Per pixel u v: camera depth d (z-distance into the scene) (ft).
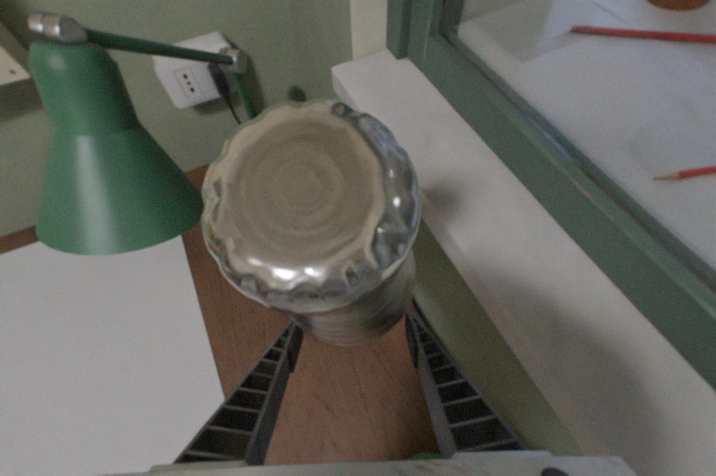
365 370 1.603
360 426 1.495
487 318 1.159
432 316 1.706
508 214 0.962
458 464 0.253
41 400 1.596
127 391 1.597
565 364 0.772
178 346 1.685
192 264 1.899
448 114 1.156
